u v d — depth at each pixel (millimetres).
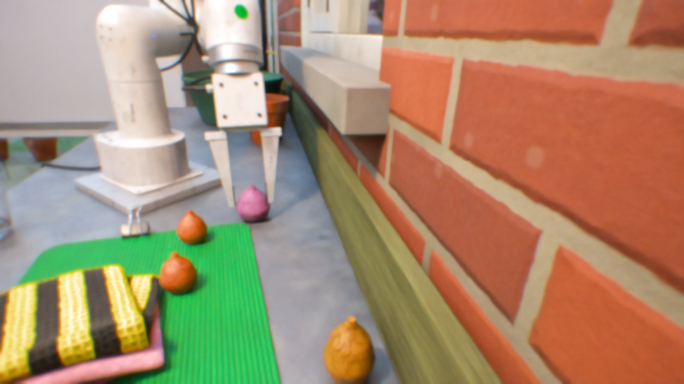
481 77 220
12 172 2899
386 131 389
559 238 168
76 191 627
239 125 512
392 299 312
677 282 121
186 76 1123
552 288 174
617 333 143
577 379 163
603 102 143
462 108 243
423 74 297
